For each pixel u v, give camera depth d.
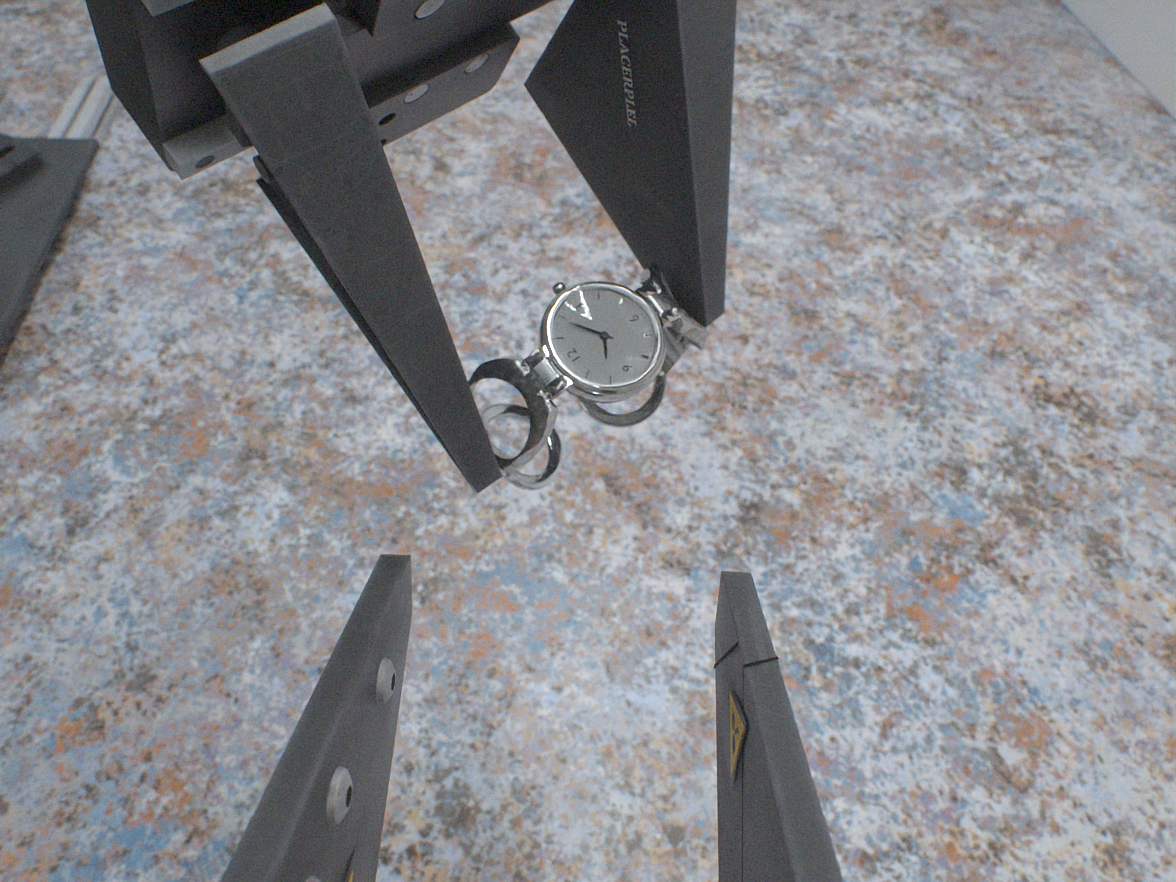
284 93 0.117
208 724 0.330
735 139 0.633
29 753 0.318
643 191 0.196
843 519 0.418
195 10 0.129
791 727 0.098
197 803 0.312
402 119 0.179
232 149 0.168
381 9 0.130
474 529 0.397
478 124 0.619
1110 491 0.443
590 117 0.195
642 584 0.385
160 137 0.158
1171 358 0.514
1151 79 0.733
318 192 0.127
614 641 0.366
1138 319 0.535
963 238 0.576
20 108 0.586
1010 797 0.337
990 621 0.387
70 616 0.354
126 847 0.301
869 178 0.614
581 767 0.331
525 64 0.680
